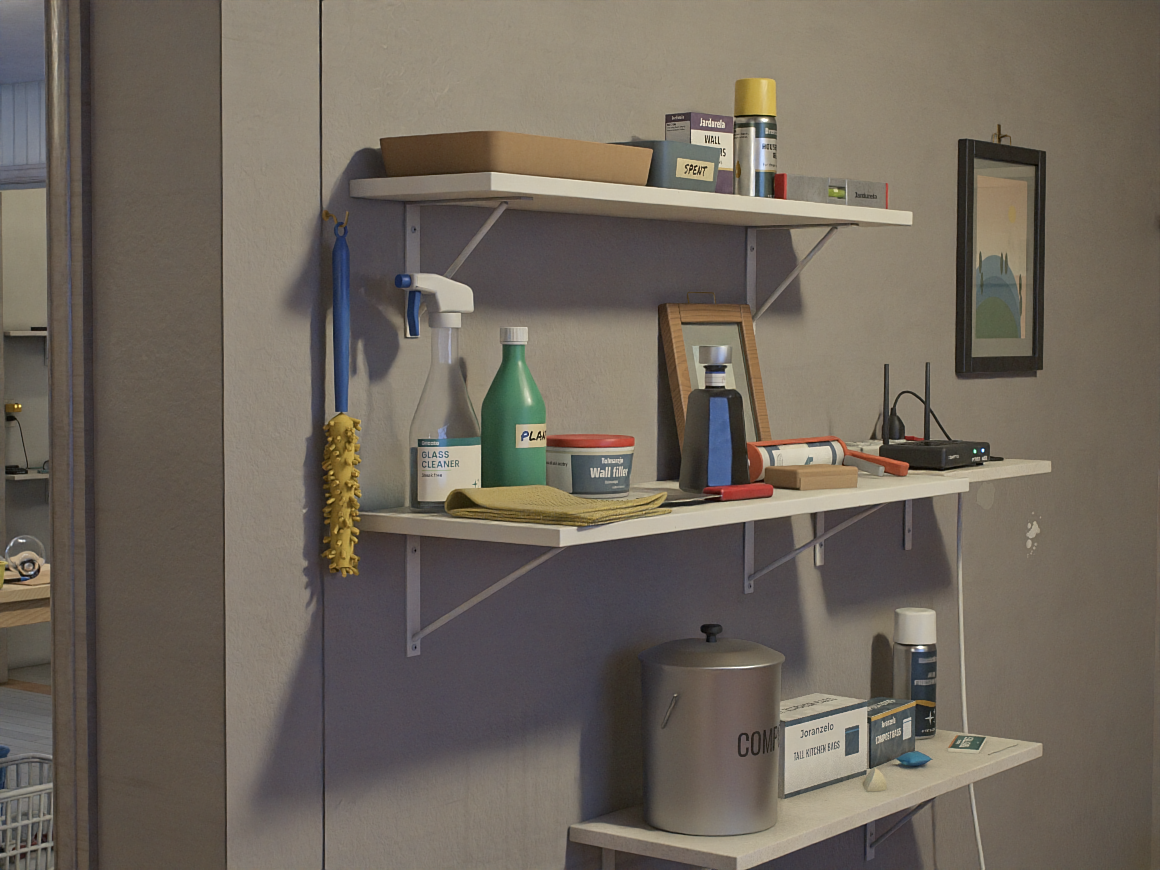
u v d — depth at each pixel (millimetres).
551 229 2515
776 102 2912
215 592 2118
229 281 2103
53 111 2223
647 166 2358
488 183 2113
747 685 2522
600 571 2620
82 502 2217
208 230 2102
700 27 2755
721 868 2446
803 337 2992
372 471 2278
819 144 3009
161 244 2146
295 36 2164
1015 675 3596
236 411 2117
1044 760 3704
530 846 2526
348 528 2195
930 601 3334
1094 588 3853
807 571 3025
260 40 2125
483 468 2352
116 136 2181
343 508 2197
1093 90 3770
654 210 2472
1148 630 4070
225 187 2094
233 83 2097
